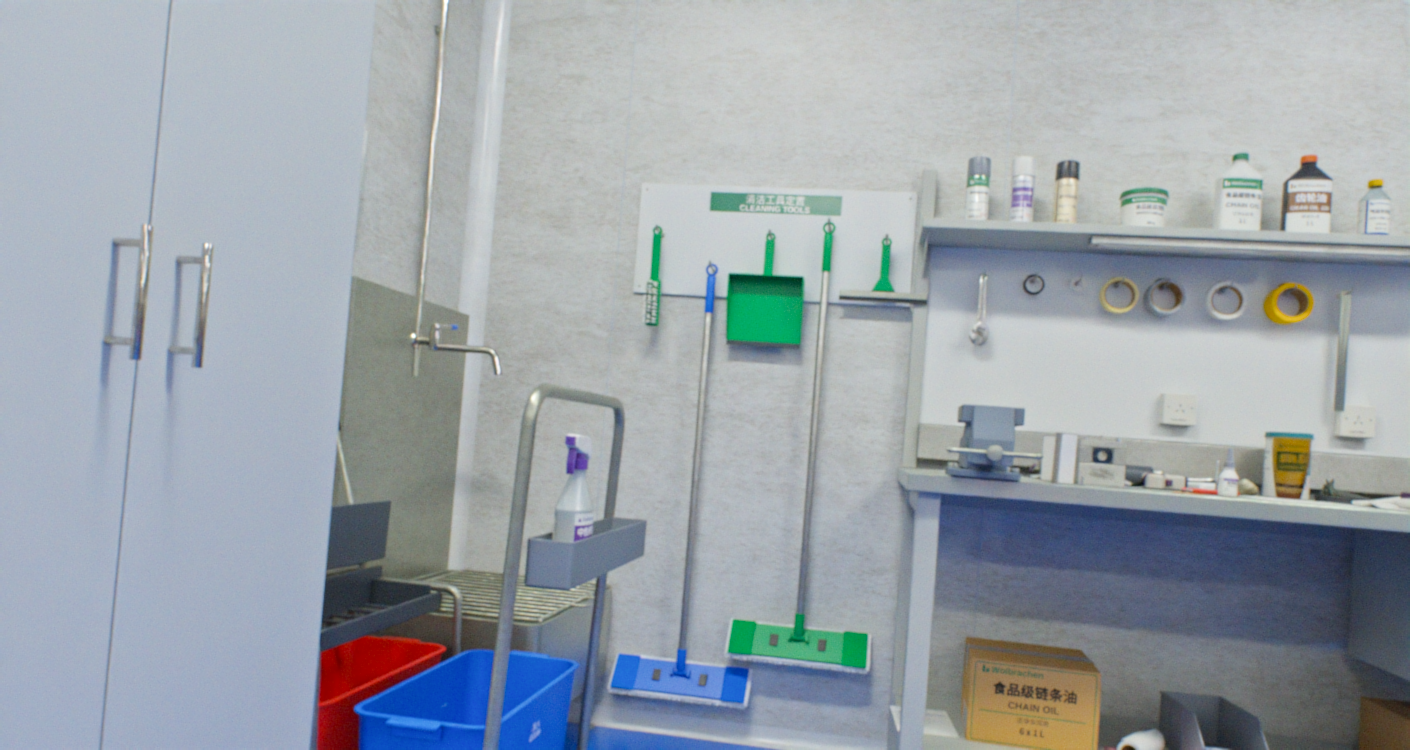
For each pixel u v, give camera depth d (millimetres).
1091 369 2488
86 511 966
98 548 984
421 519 2562
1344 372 2358
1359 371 2386
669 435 2683
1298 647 2405
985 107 2579
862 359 2605
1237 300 2438
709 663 2641
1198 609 2445
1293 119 2454
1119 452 2012
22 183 867
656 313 2635
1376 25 2431
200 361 1055
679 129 2712
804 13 2668
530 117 2785
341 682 1988
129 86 980
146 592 1055
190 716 1140
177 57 1043
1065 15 2554
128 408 1010
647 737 2580
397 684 1774
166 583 1085
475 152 2765
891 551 2574
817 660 2510
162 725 1095
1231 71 2482
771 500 2630
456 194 2668
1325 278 2407
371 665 1997
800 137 2656
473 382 2780
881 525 2580
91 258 949
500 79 2803
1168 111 2503
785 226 2641
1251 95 2472
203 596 1147
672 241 2691
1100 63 2535
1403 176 2407
